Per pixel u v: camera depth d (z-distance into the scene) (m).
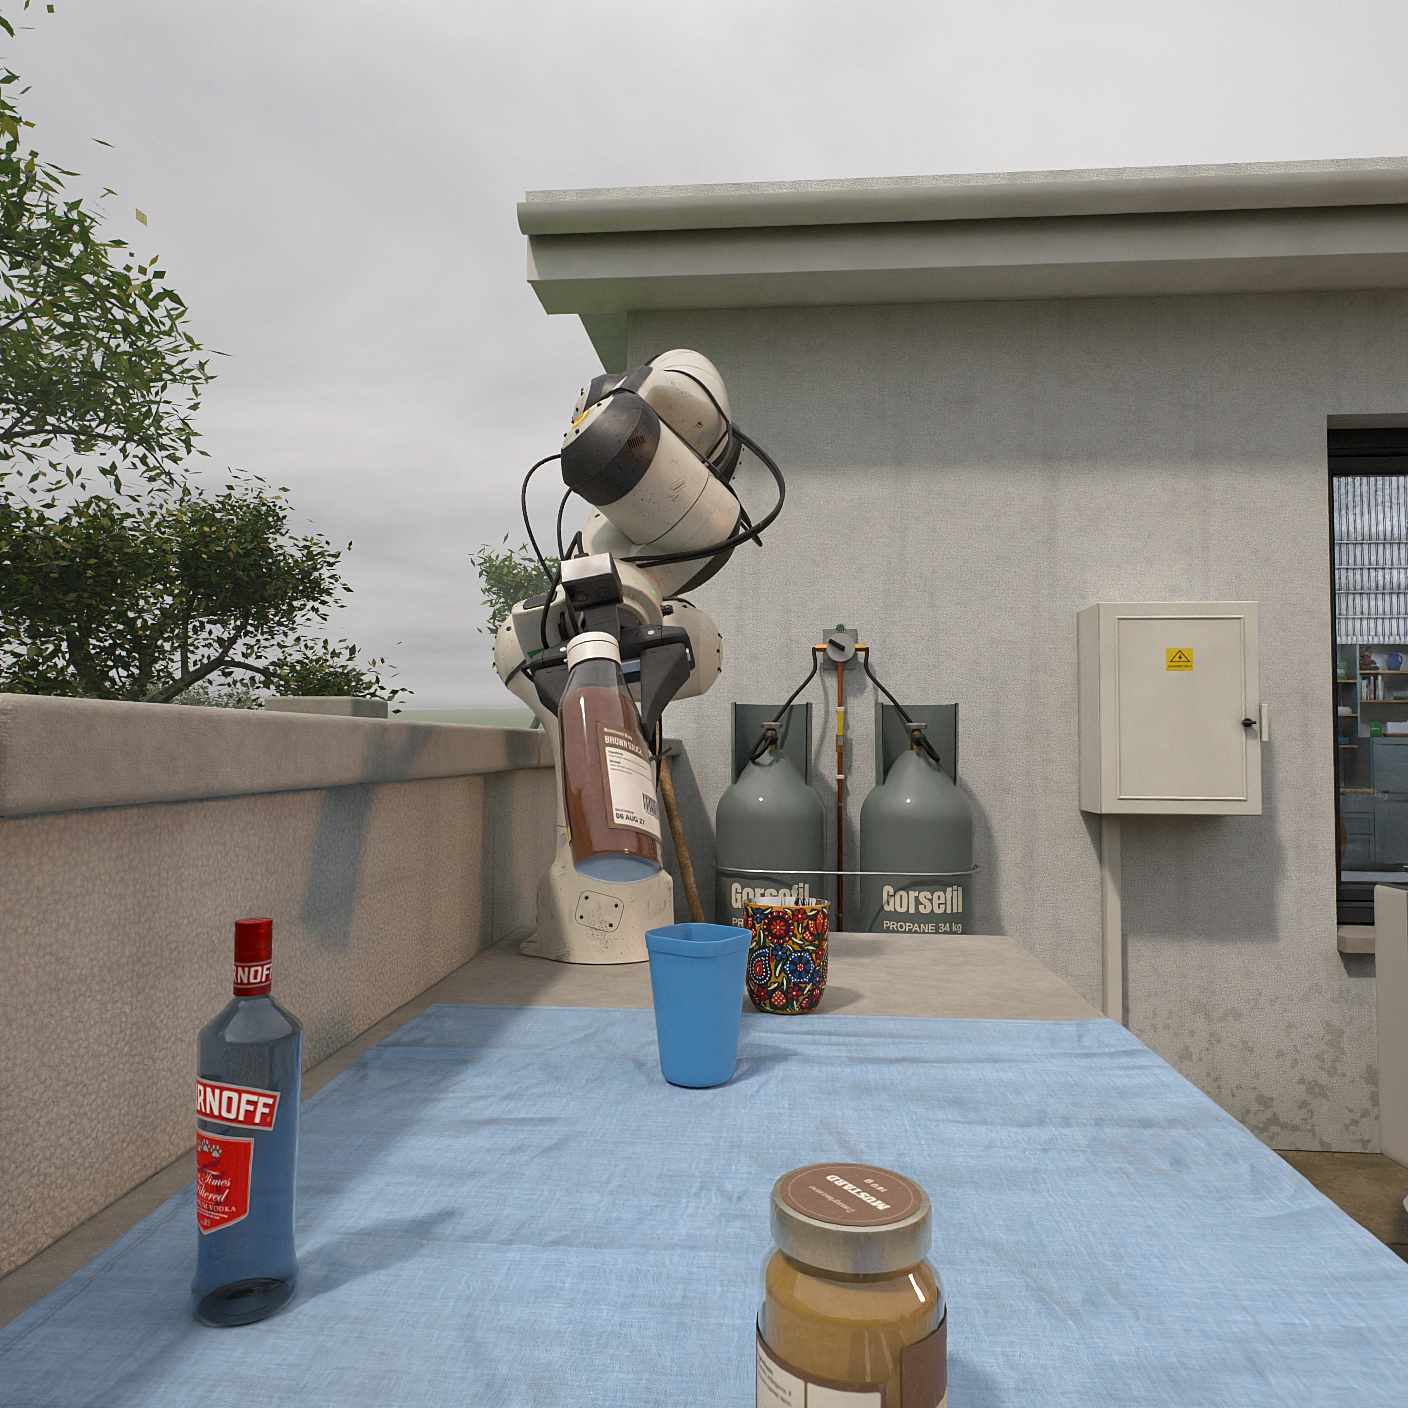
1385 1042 2.171
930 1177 0.547
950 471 3.064
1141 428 3.022
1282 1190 0.530
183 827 0.582
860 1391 0.293
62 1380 0.369
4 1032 0.449
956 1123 0.626
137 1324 0.405
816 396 3.107
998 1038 0.811
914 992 0.964
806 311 3.121
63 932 0.485
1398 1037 2.131
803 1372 0.298
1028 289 2.992
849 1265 0.298
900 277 2.920
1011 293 3.019
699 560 0.933
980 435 3.061
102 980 0.513
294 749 0.650
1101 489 3.025
